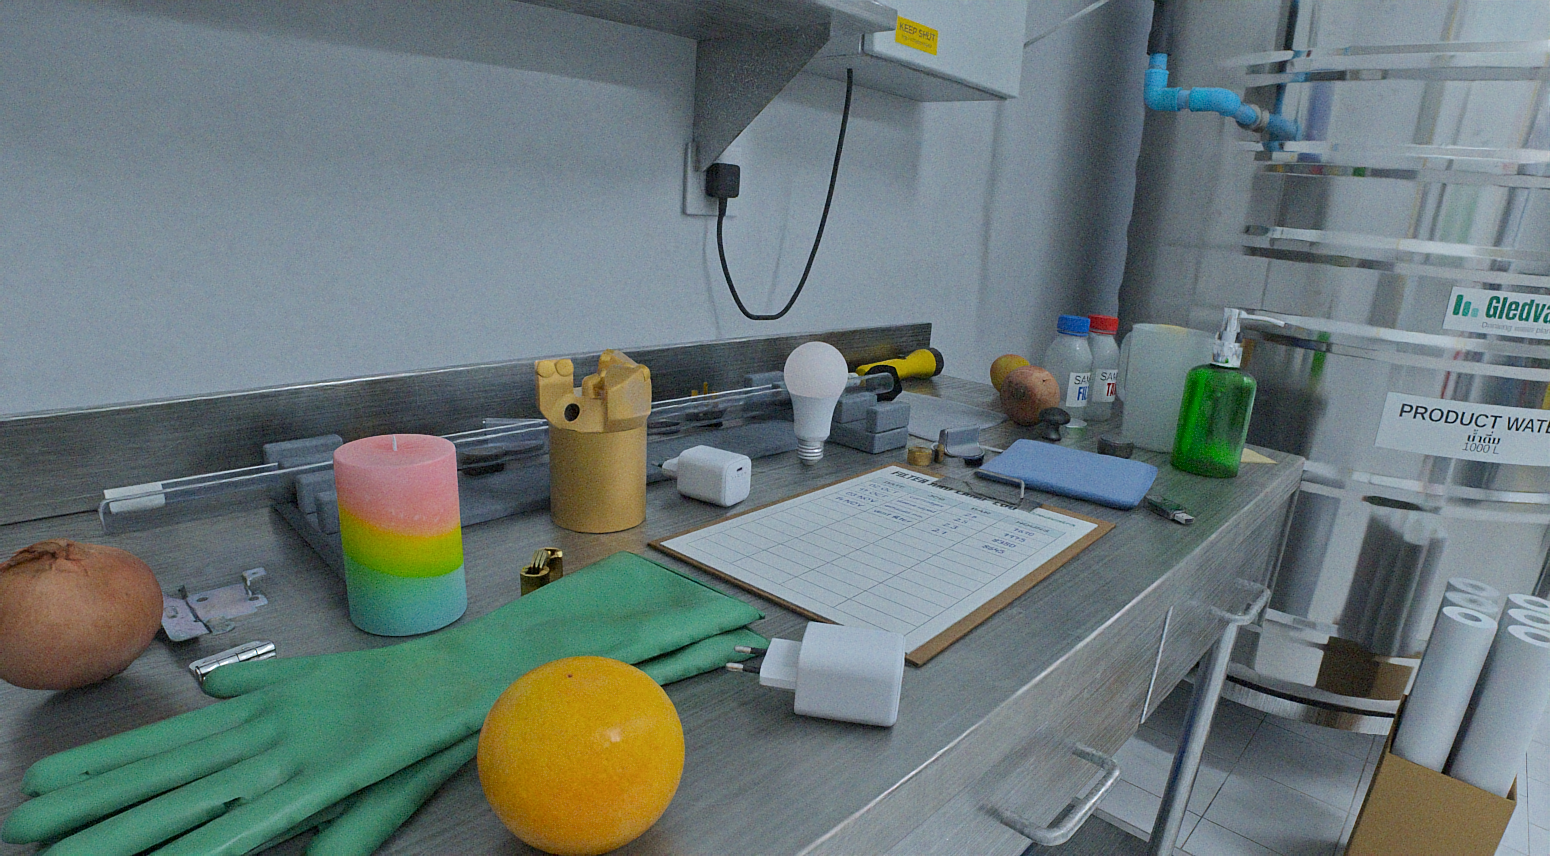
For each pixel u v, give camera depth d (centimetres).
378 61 67.7
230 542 54.1
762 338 105.5
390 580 43.3
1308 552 124.2
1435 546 116.0
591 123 84.6
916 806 37.4
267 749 31.4
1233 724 160.8
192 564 50.4
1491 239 103.7
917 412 105.0
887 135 119.5
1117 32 165.4
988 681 44.3
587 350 91.7
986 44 103.1
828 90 108.4
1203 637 78.6
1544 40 96.4
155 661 39.5
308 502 54.1
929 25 93.9
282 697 33.6
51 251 54.7
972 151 136.3
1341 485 119.0
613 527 61.1
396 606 43.8
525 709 28.3
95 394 58.7
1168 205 139.6
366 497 41.8
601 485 59.8
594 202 87.4
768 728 39.1
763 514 65.7
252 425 64.3
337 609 46.6
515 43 76.2
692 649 43.3
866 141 116.5
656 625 42.8
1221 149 125.8
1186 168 134.0
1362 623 122.2
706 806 33.4
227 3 58.6
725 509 67.5
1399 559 118.0
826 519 65.5
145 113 56.7
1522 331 105.5
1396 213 108.1
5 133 51.6
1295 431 122.4
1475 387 108.9
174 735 31.0
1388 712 127.2
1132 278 154.2
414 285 75.5
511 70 76.7
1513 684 92.7
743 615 45.8
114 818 26.3
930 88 109.0
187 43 57.4
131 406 57.5
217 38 58.7
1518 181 100.8
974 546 61.9
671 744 29.7
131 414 57.6
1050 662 46.5
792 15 76.4
